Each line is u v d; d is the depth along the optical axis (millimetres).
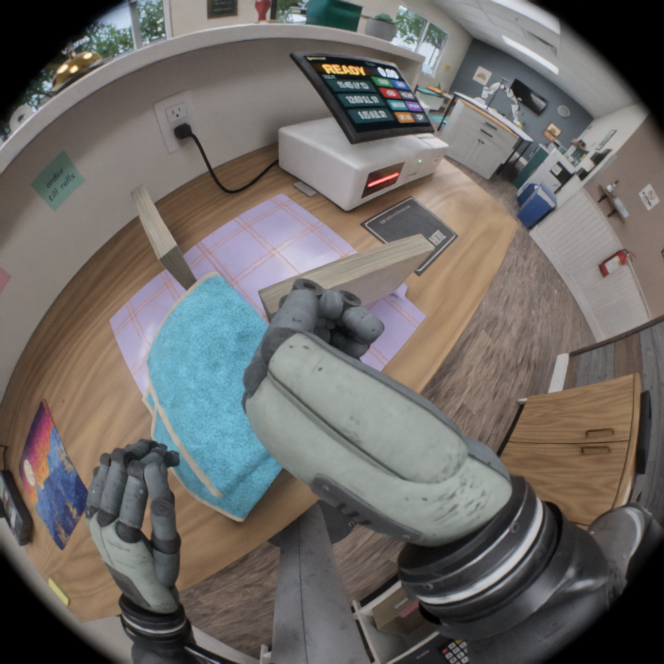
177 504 184
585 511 243
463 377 1101
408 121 251
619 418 326
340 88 180
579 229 1181
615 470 225
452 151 1912
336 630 132
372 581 692
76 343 213
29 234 105
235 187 339
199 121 239
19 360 160
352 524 760
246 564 662
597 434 405
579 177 898
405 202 378
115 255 267
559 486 433
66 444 161
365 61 181
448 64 2037
